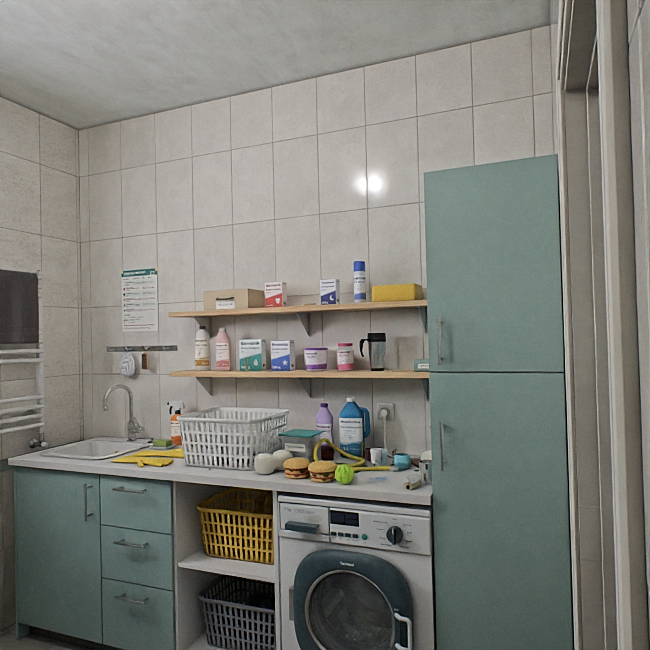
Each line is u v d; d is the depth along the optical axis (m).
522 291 1.762
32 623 2.592
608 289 0.419
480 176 1.815
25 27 2.196
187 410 2.958
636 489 0.397
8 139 2.840
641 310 0.380
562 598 1.710
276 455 2.247
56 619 2.533
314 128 2.681
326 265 2.651
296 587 2.004
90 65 2.510
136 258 3.099
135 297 3.097
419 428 2.470
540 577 1.735
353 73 2.605
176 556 2.298
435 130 2.453
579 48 1.070
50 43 2.318
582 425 1.239
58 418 3.080
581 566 1.238
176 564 2.298
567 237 1.261
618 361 0.404
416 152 2.485
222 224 2.881
